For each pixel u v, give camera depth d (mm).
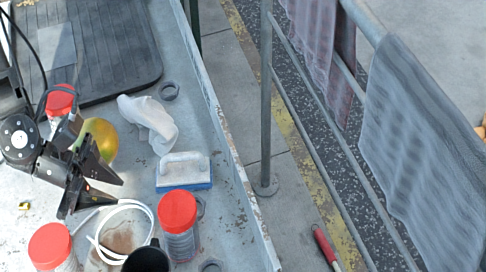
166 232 922
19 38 1432
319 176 2171
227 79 2589
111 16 1493
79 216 1043
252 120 2396
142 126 1187
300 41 1473
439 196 855
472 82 2547
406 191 960
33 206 1061
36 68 1345
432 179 861
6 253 989
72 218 1040
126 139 1180
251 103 2471
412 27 2853
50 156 860
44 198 1074
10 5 1512
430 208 887
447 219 840
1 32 1461
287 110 2434
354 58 1186
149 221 1032
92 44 1408
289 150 2274
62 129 820
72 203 861
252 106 2458
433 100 840
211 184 1073
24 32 1450
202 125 1205
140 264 897
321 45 1198
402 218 996
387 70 939
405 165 939
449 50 2715
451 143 801
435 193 864
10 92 853
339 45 1245
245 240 999
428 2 3010
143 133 1188
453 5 2985
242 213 1041
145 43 1406
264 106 1871
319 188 2129
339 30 1225
